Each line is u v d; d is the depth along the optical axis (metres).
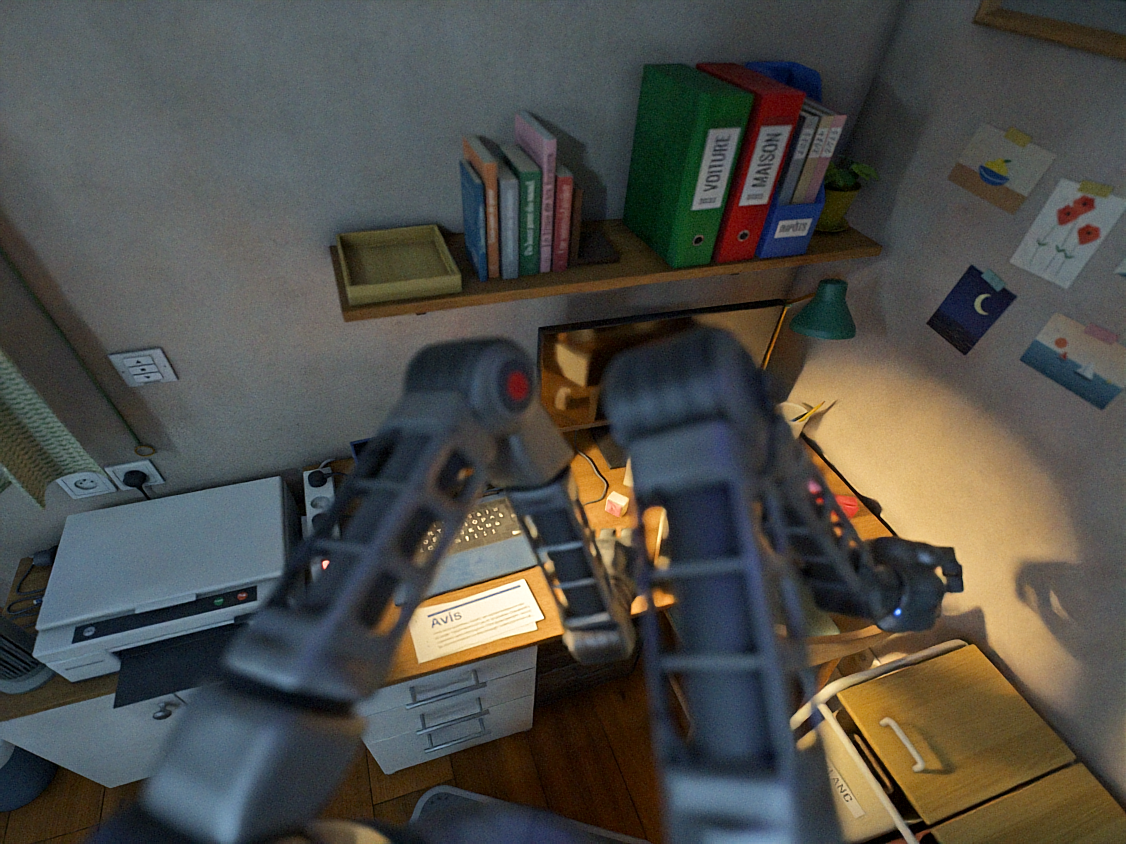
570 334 1.195
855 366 1.371
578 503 0.764
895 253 1.201
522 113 0.959
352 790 1.547
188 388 1.194
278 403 1.290
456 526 0.547
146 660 1.144
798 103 0.902
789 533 0.651
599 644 0.804
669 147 0.979
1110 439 0.914
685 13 0.969
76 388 1.120
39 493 1.036
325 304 1.153
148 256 0.989
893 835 1.458
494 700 1.357
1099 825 0.949
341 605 0.448
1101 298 0.883
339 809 1.514
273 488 1.333
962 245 1.066
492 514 1.323
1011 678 1.167
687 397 0.441
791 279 1.498
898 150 1.143
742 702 0.381
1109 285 0.870
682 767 0.380
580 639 0.810
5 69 0.768
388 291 0.928
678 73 0.949
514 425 0.610
